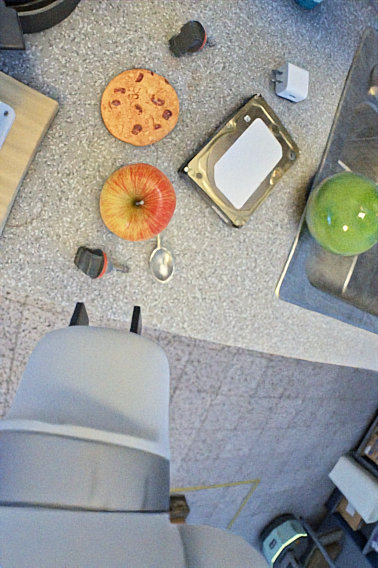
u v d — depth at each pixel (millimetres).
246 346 399
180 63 269
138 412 99
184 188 309
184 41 242
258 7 282
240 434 1794
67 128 248
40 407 91
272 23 293
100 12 228
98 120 257
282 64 312
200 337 365
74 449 71
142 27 245
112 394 99
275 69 293
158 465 86
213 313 363
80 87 241
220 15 269
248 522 2248
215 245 340
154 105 261
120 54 245
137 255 308
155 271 317
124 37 242
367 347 540
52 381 99
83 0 220
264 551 2309
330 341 476
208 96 291
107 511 65
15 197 244
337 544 2631
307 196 376
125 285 311
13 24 179
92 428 78
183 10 254
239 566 66
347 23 332
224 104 300
